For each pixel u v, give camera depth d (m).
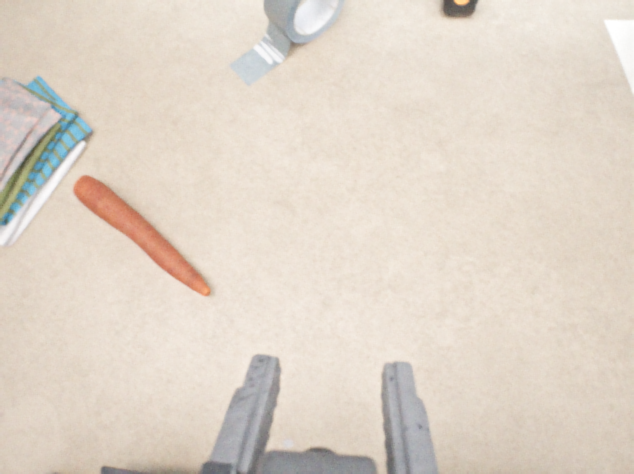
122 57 0.447
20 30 0.472
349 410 0.343
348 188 0.392
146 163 0.411
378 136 0.404
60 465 0.341
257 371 0.153
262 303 0.369
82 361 0.364
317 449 0.091
